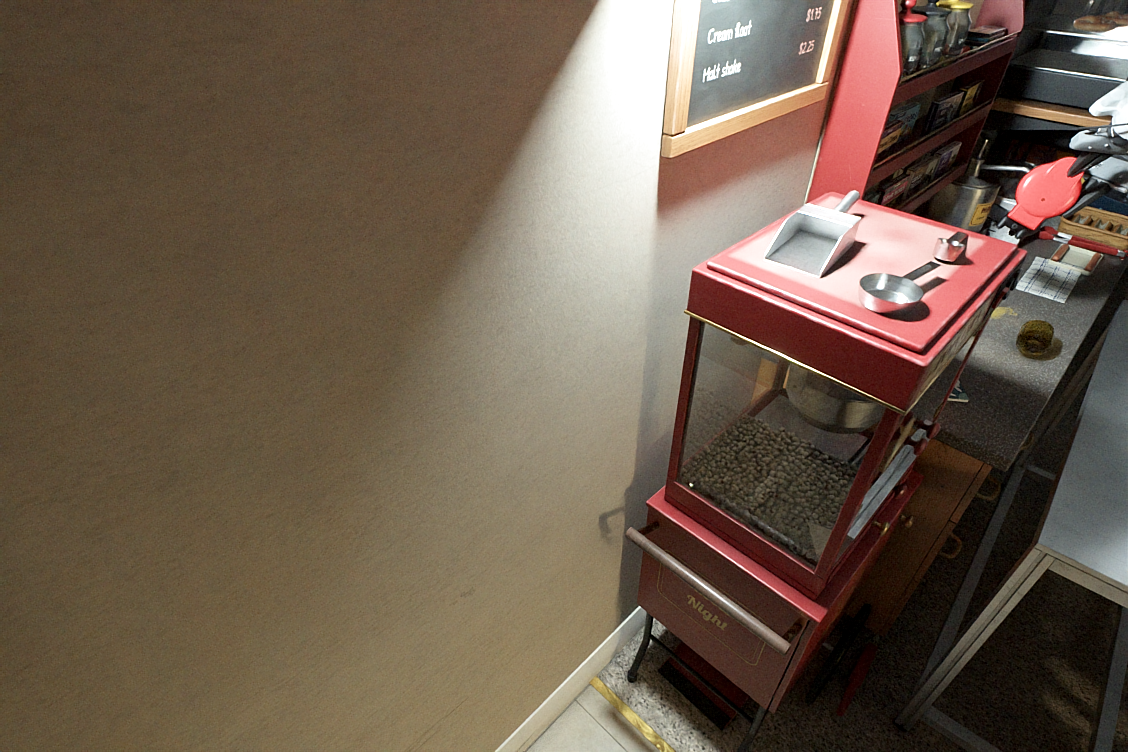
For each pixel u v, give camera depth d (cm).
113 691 67.7
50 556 56.4
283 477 71.2
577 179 84.3
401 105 61.1
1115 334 178.9
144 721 72.7
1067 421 279.2
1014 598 130.3
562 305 94.5
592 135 82.5
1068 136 235.1
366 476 80.8
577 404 110.8
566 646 161.6
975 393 151.1
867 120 124.6
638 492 149.7
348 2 53.4
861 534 123.7
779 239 102.0
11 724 61.0
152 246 51.0
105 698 67.4
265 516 71.9
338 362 69.5
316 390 69.1
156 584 65.6
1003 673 188.3
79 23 41.9
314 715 96.1
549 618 145.2
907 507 157.9
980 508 239.0
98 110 44.6
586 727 174.9
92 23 42.3
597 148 84.4
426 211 68.9
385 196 64.4
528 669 150.0
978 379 155.5
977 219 200.7
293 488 73.0
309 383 68.0
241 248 56.3
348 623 91.9
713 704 179.6
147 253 51.0
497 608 124.0
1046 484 235.0
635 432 133.3
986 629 138.9
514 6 65.3
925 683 159.7
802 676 187.0
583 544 140.2
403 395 79.0
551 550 129.8
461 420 89.6
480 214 74.7
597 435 121.5
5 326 46.4
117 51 43.9
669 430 146.2
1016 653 193.4
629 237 99.2
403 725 117.9
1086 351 322.5
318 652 89.9
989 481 250.1
